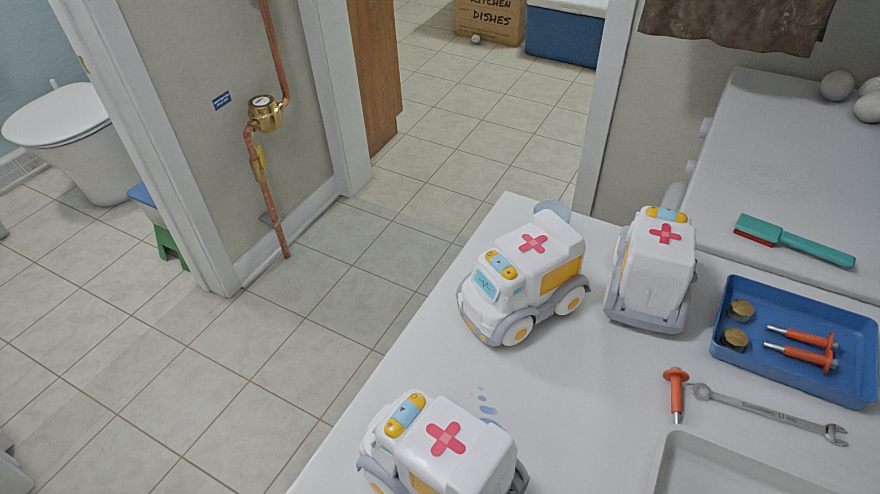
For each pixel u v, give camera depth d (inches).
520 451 27.46
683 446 26.87
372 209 99.18
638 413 28.70
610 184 72.41
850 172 42.04
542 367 30.81
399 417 23.42
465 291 31.33
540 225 31.16
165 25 61.96
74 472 66.76
